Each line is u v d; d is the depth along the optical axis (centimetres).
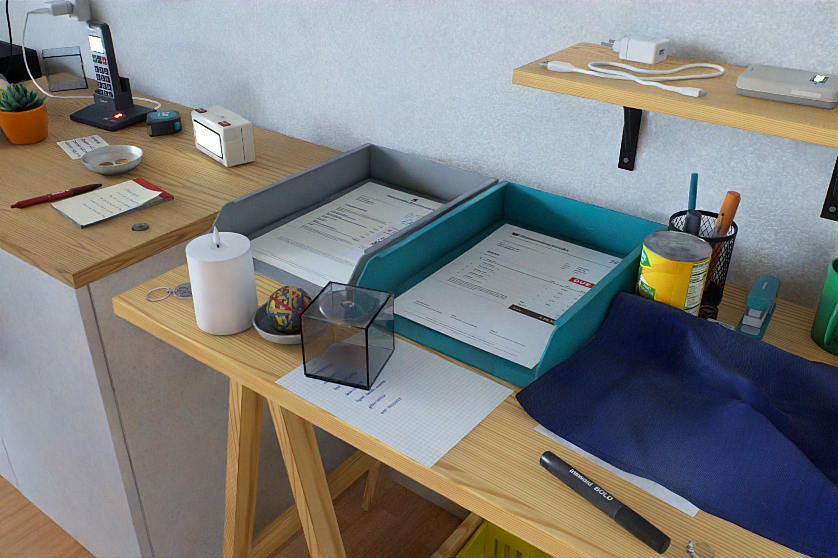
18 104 137.7
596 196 112.8
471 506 70.5
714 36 94.1
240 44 146.6
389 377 84.3
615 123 106.5
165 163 133.5
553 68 91.4
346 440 78.7
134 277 109.4
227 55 150.2
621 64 92.9
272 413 95.3
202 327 91.6
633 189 108.8
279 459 149.9
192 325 93.2
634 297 89.5
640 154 106.0
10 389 135.1
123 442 117.2
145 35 163.6
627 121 102.5
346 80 133.8
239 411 100.2
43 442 135.6
